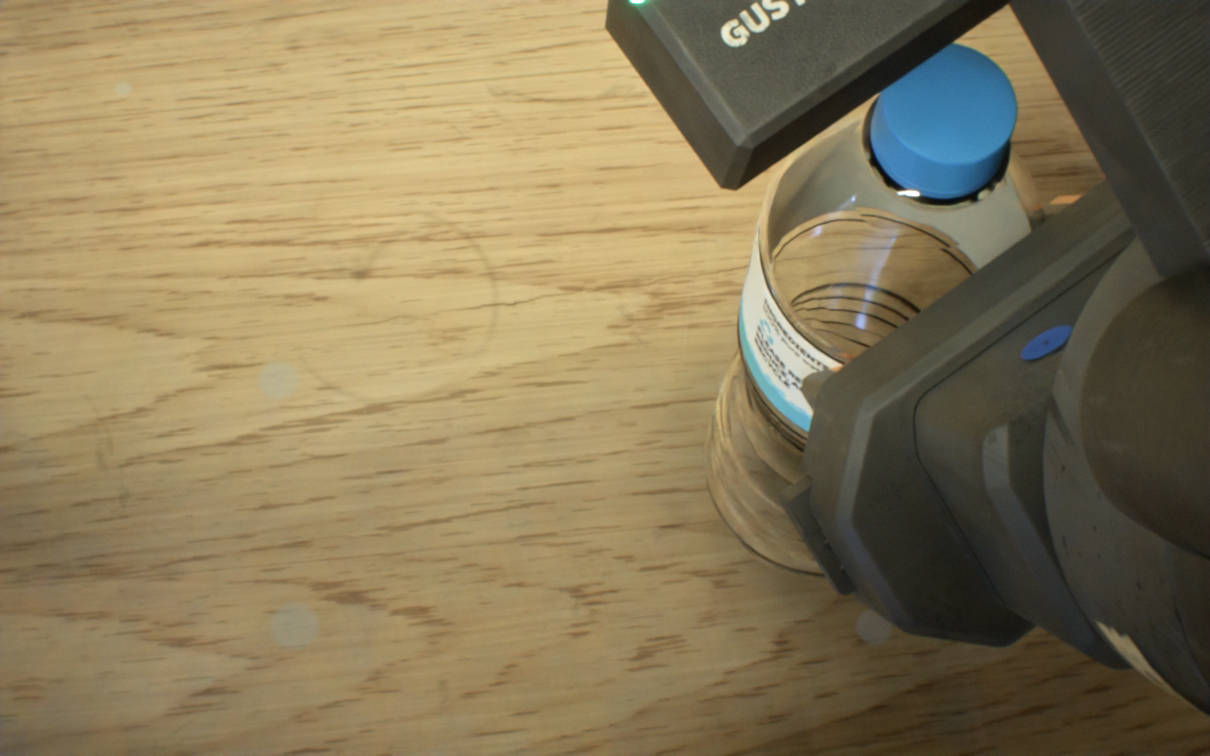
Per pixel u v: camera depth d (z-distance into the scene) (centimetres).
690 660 60.1
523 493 62.0
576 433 62.7
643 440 62.6
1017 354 39.2
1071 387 34.8
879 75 30.4
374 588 60.8
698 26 29.2
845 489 40.8
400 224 65.3
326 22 68.0
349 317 64.1
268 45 67.7
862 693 59.7
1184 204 31.2
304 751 59.0
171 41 67.7
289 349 63.7
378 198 65.6
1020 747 59.1
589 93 67.1
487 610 60.6
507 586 60.9
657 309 64.2
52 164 66.0
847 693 59.7
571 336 63.9
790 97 29.1
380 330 63.9
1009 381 38.4
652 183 65.9
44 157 66.1
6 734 59.0
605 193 65.7
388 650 60.1
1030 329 39.9
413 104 66.9
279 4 68.3
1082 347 34.8
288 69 67.4
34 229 65.1
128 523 61.5
